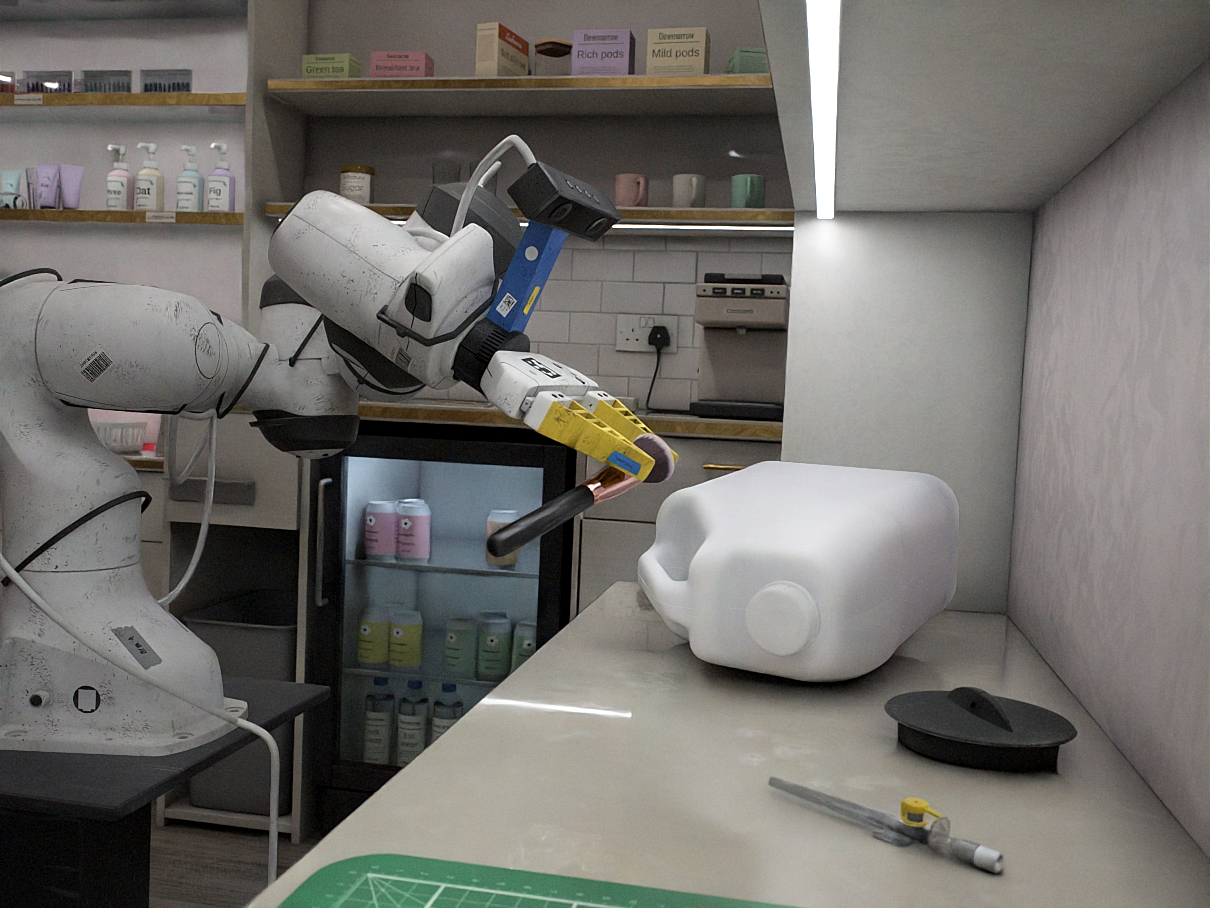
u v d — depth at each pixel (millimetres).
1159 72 554
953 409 994
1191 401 525
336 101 2593
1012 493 988
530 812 487
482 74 2482
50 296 934
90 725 925
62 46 2871
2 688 923
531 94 2451
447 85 2448
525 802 499
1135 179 647
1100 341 708
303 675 2211
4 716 928
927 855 461
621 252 2613
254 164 2530
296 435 1228
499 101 2524
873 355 1005
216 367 966
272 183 2615
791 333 1019
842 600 680
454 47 2681
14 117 2909
